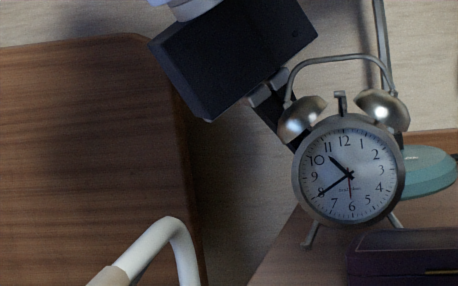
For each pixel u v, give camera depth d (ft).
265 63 2.896
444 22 3.620
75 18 4.077
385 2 3.672
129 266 2.763
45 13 4.114
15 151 4.047
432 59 3.666
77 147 3.954
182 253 3.252
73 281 4.106
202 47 2.828
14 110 4.004
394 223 2.819
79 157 3.962
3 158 4.072
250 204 4.029
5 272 4.201
